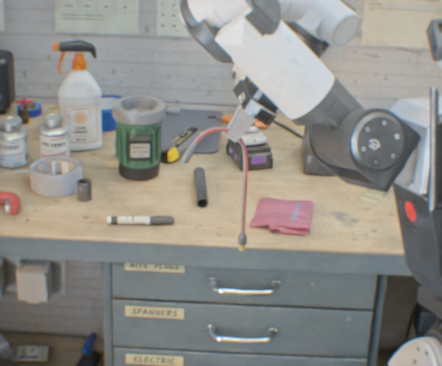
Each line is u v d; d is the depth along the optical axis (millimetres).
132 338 2192
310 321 2156
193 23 1488
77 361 2851
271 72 1465
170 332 2181
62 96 2363
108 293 2169
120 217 2101
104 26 2593
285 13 1596
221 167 2366
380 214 2183
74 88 2355
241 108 1744
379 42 2583
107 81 2660
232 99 2668
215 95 2665
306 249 2049
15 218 2116
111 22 2588
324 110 1491
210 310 2154
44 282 2129
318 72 1484
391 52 2596
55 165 2279
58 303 2955
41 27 2603
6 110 2636
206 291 2134
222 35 1457
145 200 2208
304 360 2199
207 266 2071
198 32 1475
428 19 2551
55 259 2165
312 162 2326
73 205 2176
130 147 2223
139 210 2166
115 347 2207
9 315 2980
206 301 2145
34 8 2581
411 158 1544
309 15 1673
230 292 2082
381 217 2171
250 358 2202
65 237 2059
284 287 2123
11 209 2119
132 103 2287
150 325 2176
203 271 2114
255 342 2131
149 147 2226
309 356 2199
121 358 2215
